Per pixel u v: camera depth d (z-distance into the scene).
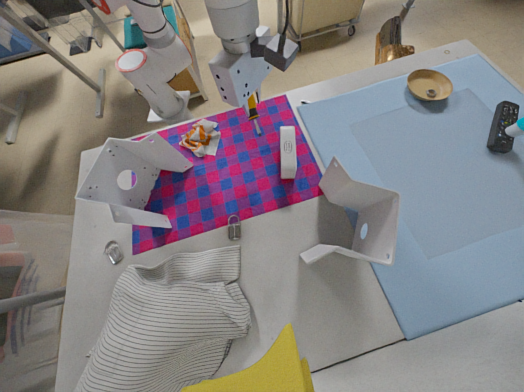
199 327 0.342
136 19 0.525
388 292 0.398
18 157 1.752
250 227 0.473
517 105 0.519
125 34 1.327
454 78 0.598
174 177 0.541
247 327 0.379
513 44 1.813
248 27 0.246
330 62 1.908
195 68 1.851
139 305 0.358
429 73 0.589
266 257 0.444
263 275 0.431
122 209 0.354
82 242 0.491
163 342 0.319
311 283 0.417
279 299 0.411
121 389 0.297
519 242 0.415
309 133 0.561
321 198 0.487
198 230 0.479
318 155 0.534
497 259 0.406
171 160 0.476
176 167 0.510
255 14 0.243
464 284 0.394
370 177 0.497
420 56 0.646
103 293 0.442
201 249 0.462
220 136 0.583
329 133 0.556
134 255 0.469
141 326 0.331
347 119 0.570
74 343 0.409
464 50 0.641
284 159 0.445
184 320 0.339
